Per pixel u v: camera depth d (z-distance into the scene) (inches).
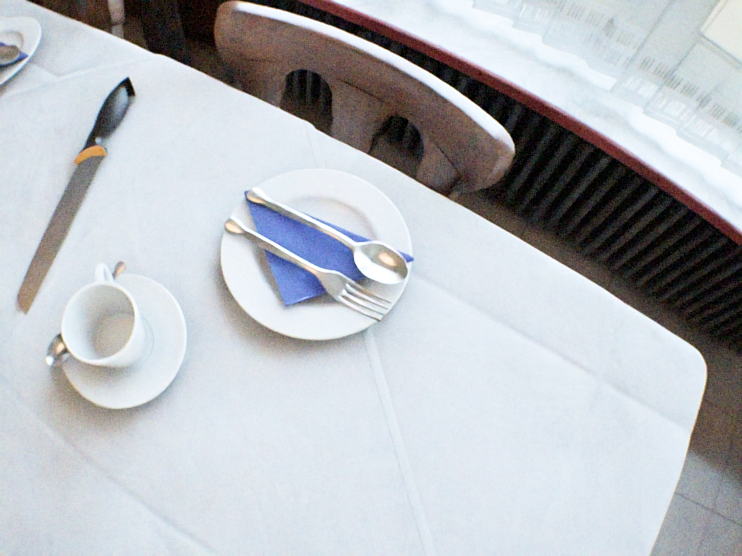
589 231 47.71
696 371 21.00
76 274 19.28
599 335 21.18
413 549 16.59
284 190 21.36
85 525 15.20
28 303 18.30
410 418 18.75
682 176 34.40
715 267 40.94
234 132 23.21
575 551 17.04
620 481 18.43
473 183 23.60
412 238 21.99
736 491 47.14
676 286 46.42
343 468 17.62
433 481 17.81
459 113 22.54
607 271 57.50
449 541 16.88
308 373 18.95
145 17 54.41
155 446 16.97
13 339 17.65
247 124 23.50
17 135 21.81
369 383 19.07
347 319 19.29
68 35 25.30
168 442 17.12
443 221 22.55
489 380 19.73
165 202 21.22
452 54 36.02
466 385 19.54
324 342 19.56
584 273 56.93
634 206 41.52
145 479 16.39
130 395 17.08
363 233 21.40
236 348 18.99
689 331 55.59
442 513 17.32
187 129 23.02
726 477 47.85
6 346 17.47
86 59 24.51
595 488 18.23
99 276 16.55
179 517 16.01
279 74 26.85
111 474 16.24
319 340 19.57
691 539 44.34
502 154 21.41
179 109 23.48
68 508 15.35
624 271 49.83
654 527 17.64
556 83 36.40
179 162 22.17
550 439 18.96
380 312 19.11
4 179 20.67
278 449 17.61
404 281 20.17
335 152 23.41
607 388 20.17
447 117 23.31
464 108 22.47
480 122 21.91
